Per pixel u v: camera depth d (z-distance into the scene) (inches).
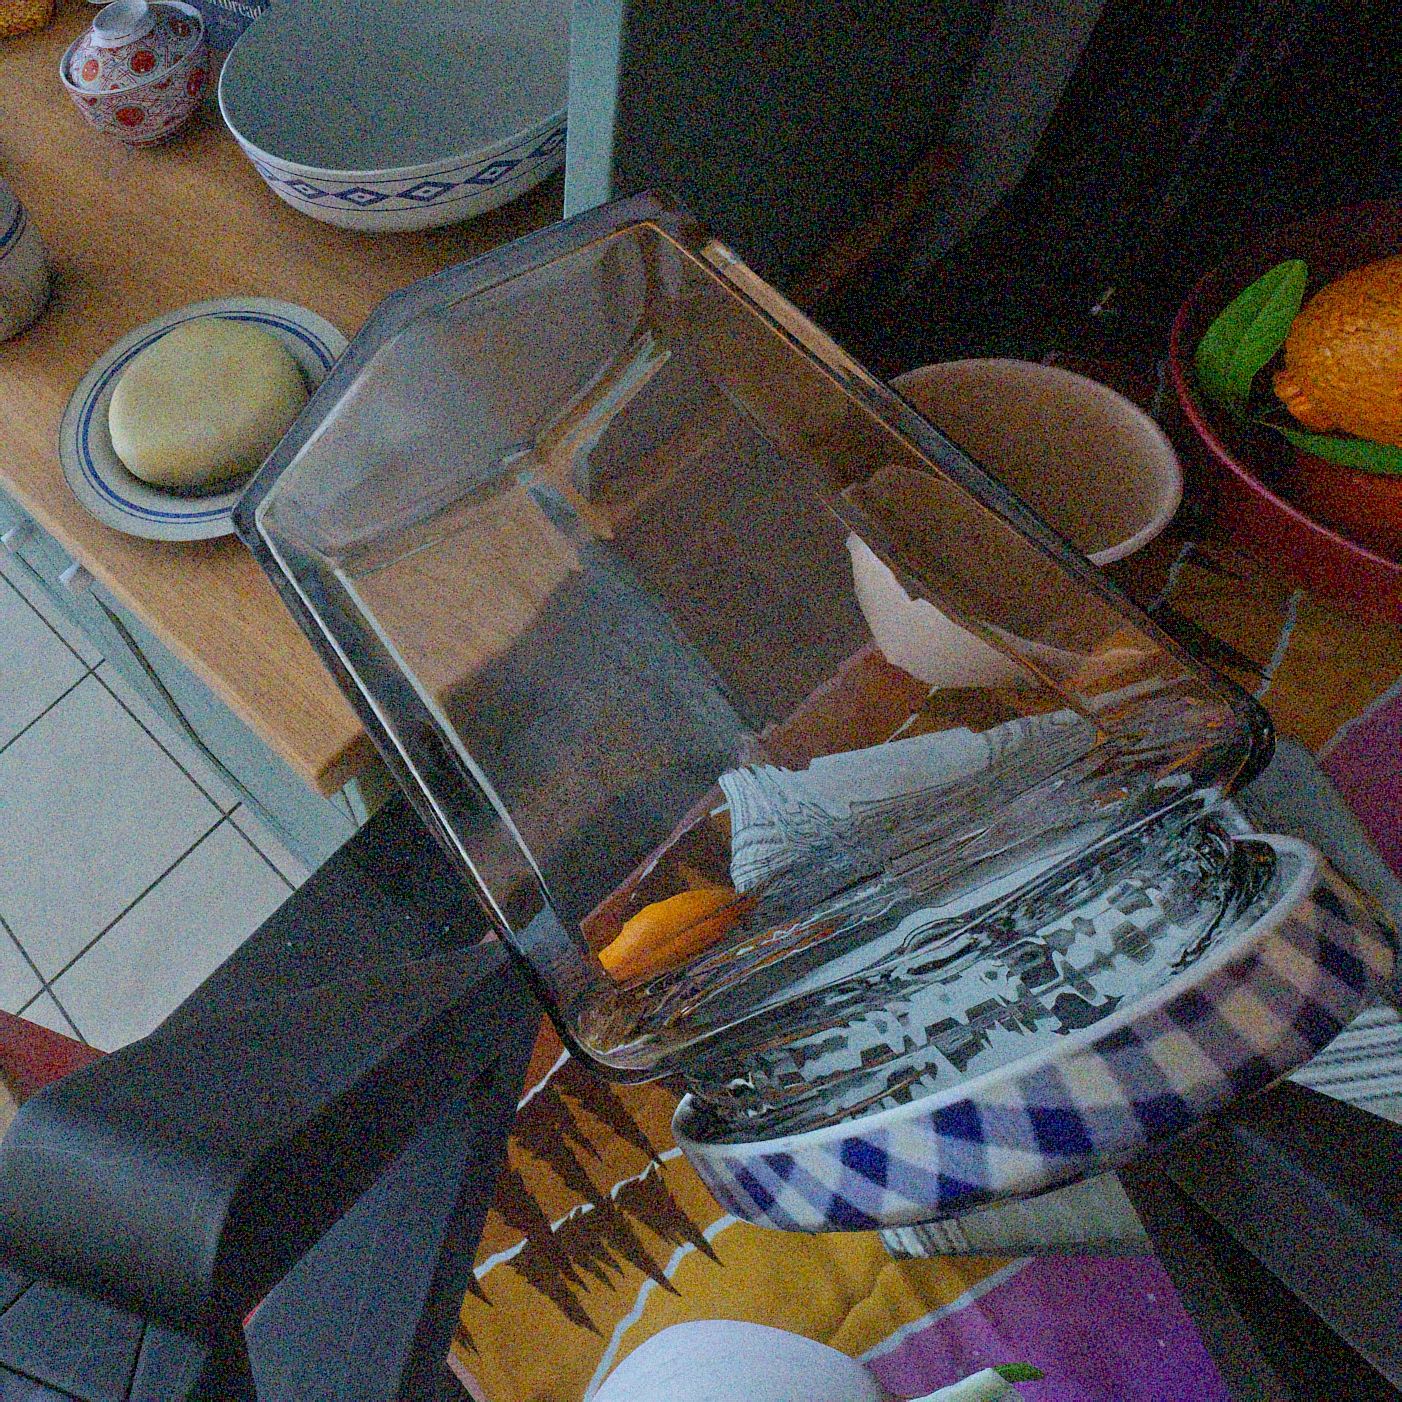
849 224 20.85
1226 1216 2.97
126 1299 2.65
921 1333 11.81
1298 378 12.86
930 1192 3.20
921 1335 11.80
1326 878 3.29
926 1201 3.21
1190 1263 3.21
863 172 19.71
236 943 51.09
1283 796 13.01
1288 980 3.01
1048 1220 11.54
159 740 58.78
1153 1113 2.94
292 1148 2.89
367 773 20.67
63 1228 2.77
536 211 24.16
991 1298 11.80
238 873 53.04
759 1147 3.65
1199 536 15.57
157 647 32.47
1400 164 15.89
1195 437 14.08
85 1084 3.17
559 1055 14.42
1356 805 13.25
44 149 32.46
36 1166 2.89
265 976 16.26
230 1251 2.60
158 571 21.67
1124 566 15.68
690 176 15.37
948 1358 11.64
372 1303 3.65
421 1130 3.66
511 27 25.87
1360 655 14.12
